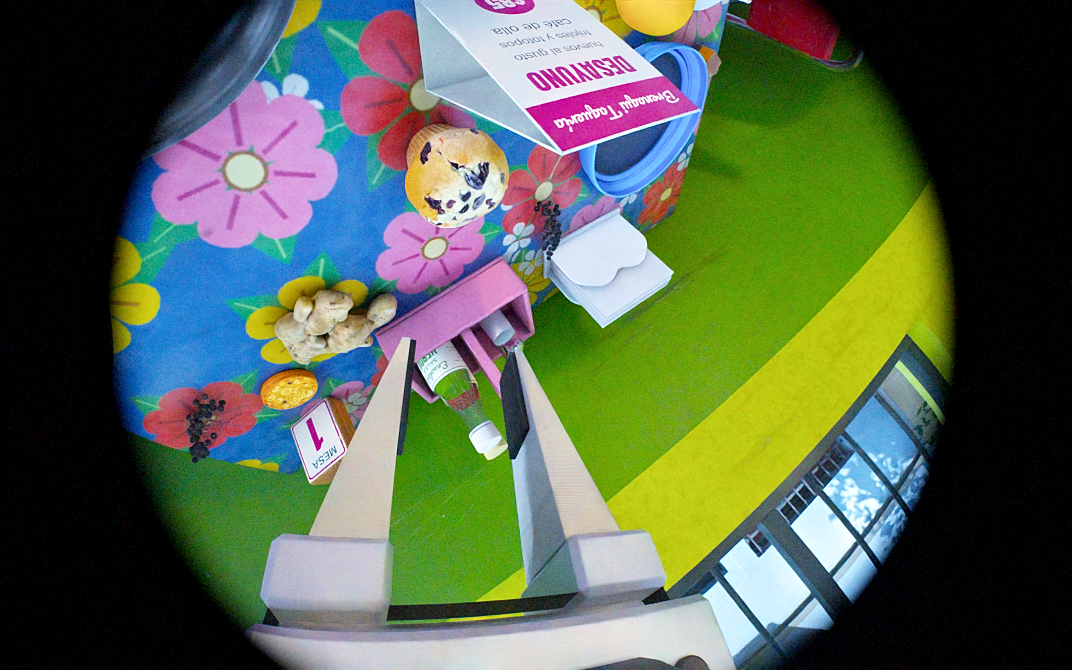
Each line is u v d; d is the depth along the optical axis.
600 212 0.532
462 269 0.441
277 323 0.318
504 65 0.190
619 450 0.593
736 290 0.699
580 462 0.093
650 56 0.327
